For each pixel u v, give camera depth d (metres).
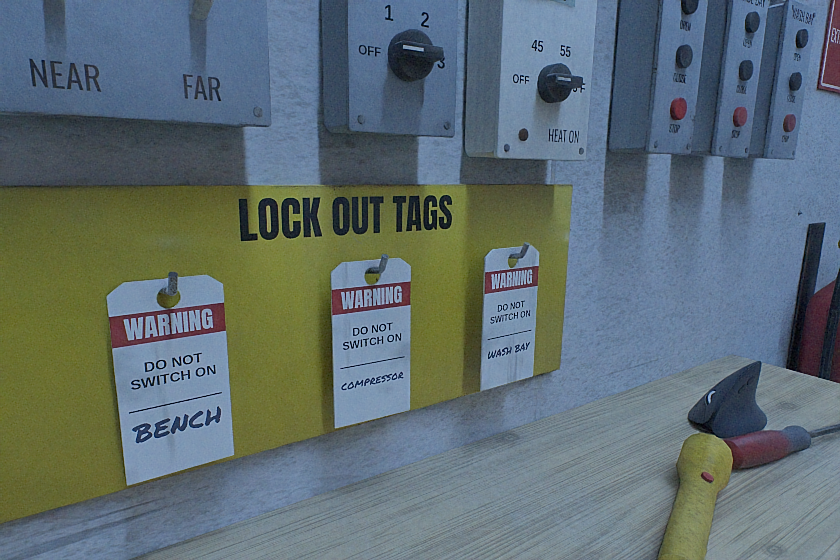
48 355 0.339
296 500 0.472
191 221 0.372
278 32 0.394
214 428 0.385
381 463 0.517
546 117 0.484
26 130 0.323
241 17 0.329
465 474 0.515
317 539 0.422
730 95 0.635
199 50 0.320
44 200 0.324
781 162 0.855
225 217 0.385
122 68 0.300
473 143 0.489
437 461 0.537
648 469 0.528
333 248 0.436
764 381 0.757
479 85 0.475
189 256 0.376
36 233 0.325
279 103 0.403
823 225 0.972
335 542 0.419
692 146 0.664
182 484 0.413
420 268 0.487
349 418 0.444
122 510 0.392
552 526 0.441
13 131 0.320
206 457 0.385
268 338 0.418
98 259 0.345
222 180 0.390
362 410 0.449
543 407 0.636
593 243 0.634
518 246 0.550
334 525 0.439
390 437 0.517
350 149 0.442
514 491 0.488
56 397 0.346
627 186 0.650
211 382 0.379
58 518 0.370
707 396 0.612
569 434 0.596
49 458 0.350
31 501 0.348
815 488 0.499
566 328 0.634
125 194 0.347
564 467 0.529
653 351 0.746
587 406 0.668
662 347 0.757
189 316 0.363
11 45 0.272
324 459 0.480
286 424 0.440
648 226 0.688
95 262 0.345
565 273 0.597
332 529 0.434
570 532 0.434
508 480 0.506
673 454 0.556
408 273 0.449
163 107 0.314
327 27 0.399
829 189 0.973
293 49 0.402
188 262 0.376
